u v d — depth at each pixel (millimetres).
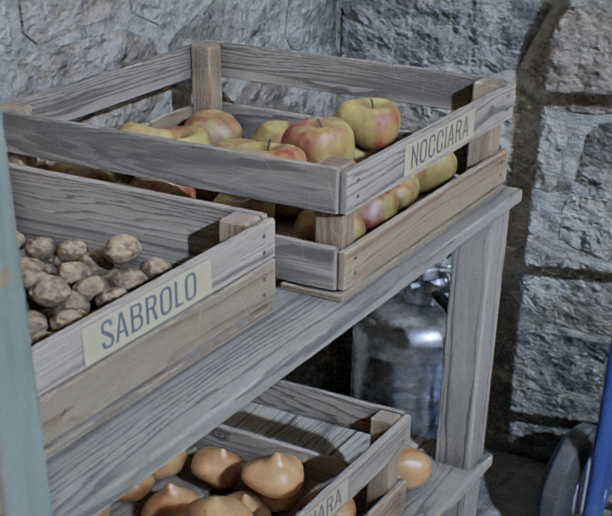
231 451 1533
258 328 1041
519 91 1743
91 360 855
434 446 1586
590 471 1723
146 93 1394
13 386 484
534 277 1873
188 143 1085
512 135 1777
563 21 1663
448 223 1252
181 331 946
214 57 1439
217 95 1467
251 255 1005
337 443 1592
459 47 1752
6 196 448
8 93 1280
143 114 1483
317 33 1782
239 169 1070
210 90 1453
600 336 1869
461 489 1497
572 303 1862
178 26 1498
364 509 1443
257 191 1071
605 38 1646
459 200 1254
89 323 841
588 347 1885
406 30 1779
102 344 860
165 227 1077
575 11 1649
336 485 1246
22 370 486
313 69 1401
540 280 1871
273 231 1025
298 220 1135
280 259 1095
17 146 1185
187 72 1448
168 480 1497
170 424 895
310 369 2087
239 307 1013
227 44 1441
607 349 1871
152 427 890
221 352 1000
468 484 1513
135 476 842
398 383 1740
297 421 1643
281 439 1600
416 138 1118
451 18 1737
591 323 1862
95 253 1042
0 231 452
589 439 1781
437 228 1235
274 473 1349
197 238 1065
